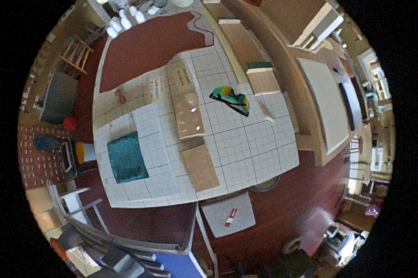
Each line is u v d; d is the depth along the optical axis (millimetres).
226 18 338
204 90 357
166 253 343
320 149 250
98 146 327
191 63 362
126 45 366
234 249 1074
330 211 1075
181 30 367
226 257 1064
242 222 530
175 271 331
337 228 780
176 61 363
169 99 355
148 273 291
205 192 341
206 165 315
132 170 320
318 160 262
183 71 360
